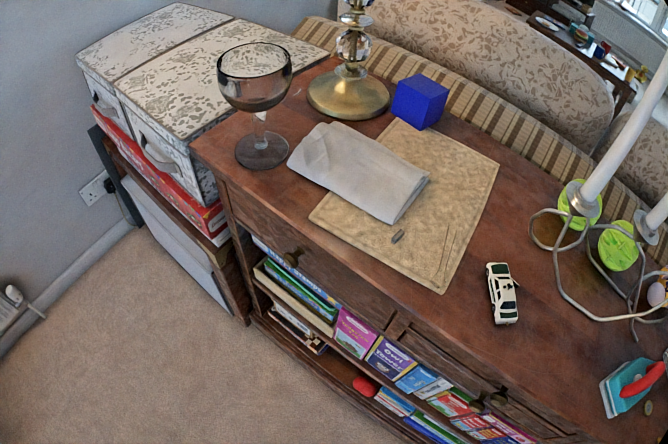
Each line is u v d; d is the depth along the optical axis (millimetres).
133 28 761
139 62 646
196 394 998
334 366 966
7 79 602
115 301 1156
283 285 787
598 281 390
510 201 464
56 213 984
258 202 454
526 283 390
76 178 996
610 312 362
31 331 1028
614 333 343
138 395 968
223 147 497
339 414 991
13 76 615
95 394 942
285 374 1061
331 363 971
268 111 547
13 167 754
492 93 638
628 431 258
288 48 666
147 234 1332
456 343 350
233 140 506
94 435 853
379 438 946
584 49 1884
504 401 351
